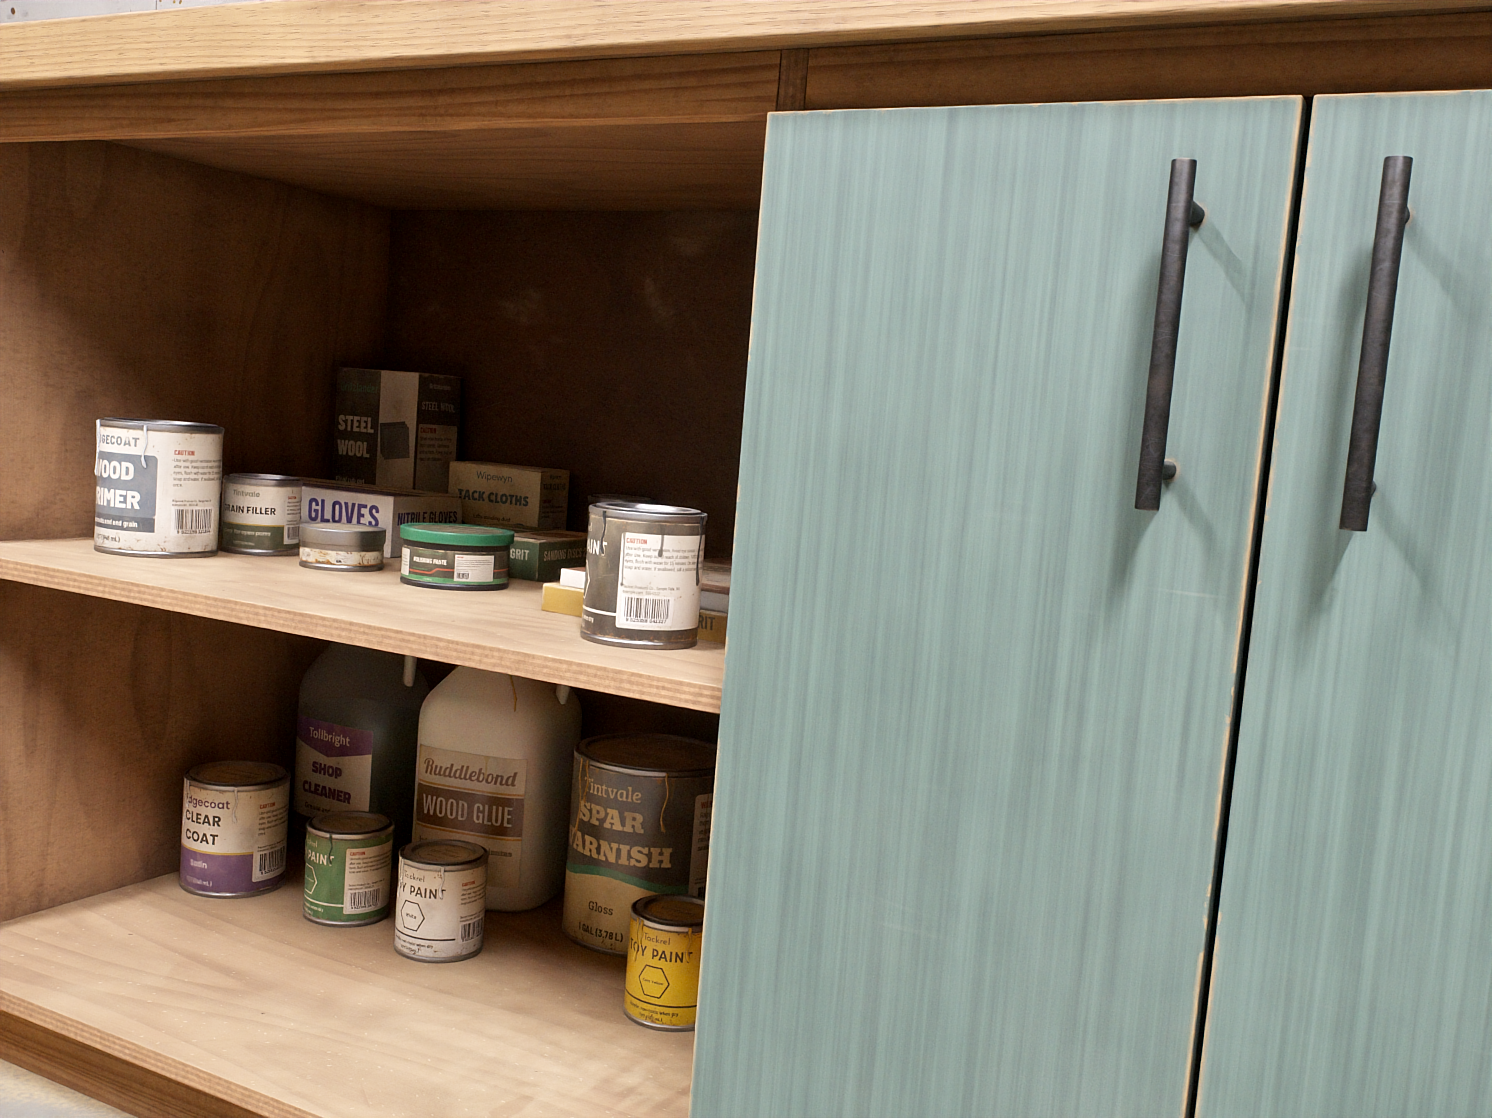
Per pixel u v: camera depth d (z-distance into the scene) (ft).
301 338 5.386
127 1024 3.919
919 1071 2.693
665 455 5.186
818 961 2.781
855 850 2.732
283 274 5.273
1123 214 2.437
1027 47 2.562
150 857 5.052
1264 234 2.333
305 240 5.347
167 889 4.971
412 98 3.218
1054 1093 2.573
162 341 4.842
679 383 5.143
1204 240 2.377
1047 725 2.544
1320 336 2.301
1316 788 2.339
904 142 2.613
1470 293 2.198
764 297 2.762
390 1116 3.536
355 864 4.736
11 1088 4.233
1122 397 2.453
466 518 5.264
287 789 5.065
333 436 5.591
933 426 2.615
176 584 3.781
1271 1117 2.399
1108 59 2.496
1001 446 2.557
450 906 4.504
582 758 4.737
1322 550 2.316
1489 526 2.203
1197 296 2.387
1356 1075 2.333
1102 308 2.461
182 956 4.408
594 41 2.801
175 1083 4.041
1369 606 2.288
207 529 4.390
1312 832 2.345
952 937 2.649
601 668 3.097
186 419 4.967
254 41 3.220
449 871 4.490
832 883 2.758
